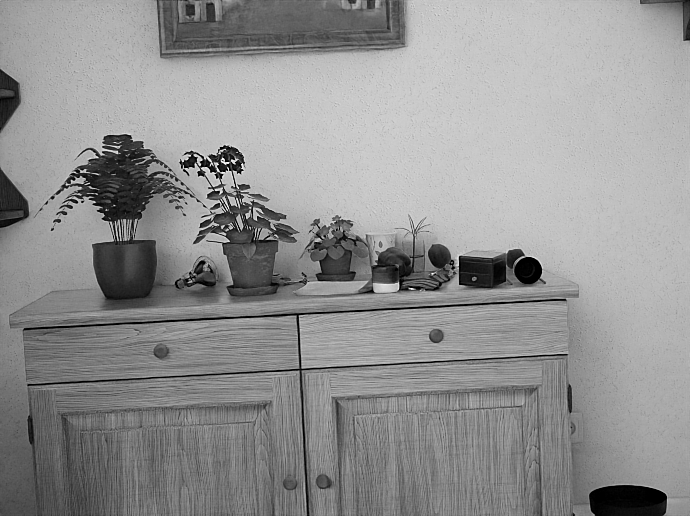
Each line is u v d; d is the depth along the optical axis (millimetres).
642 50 2996
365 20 2923
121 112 2944
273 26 2913
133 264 2666
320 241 2997
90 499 2547
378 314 2542
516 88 2988
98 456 2540
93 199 2680
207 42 2901
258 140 2967
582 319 3049
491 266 2547
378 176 2990
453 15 2964
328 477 2542
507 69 2983
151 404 2535
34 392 2519
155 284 2986
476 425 2575
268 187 2978
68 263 2970
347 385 2552
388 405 2568
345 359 2547
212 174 2969
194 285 2913
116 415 2542
